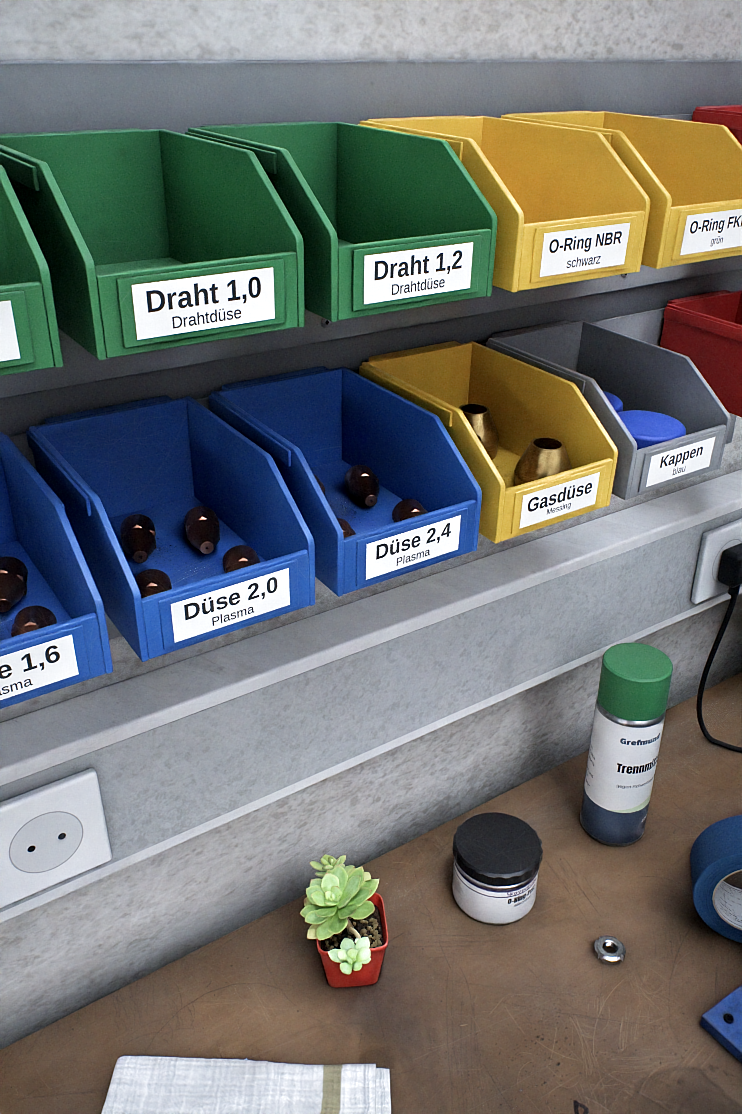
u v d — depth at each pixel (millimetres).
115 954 803
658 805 986
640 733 864
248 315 436
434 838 945
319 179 598
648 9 725
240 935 841
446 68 640
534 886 850
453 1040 749
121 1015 770
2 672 436
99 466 591
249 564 525
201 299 419
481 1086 716
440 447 589
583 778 1024
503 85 671
